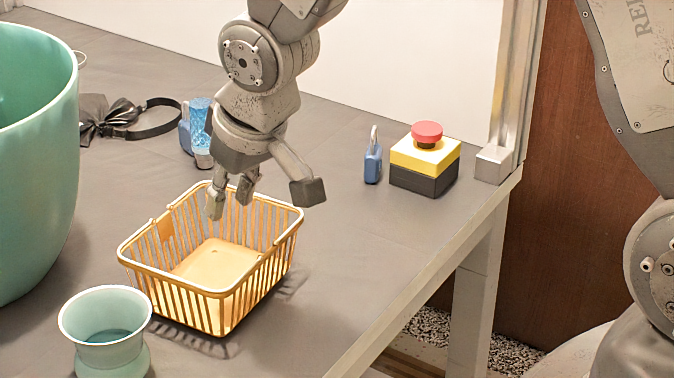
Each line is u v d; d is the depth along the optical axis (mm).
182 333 1003
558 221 1861
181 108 1402
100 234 1149
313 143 1336
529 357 2026
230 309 1031
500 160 1234
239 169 897
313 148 1325
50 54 1063
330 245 1136
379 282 1078
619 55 595
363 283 1076
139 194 1223
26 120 893
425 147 1219
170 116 1397
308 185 852
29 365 960
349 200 1217
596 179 1772
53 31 1645
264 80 807
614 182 1755
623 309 1873
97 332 944
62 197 992
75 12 1672
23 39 1079
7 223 933
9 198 919
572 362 800
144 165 1282
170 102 1419
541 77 1737
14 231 945
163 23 1565
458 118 1332
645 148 606
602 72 606
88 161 1289
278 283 1074
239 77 819
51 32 1641
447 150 1218
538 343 2031
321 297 1055
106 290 936
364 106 1414
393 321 1098
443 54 1297
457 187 1245
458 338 1443
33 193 941
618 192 1760
